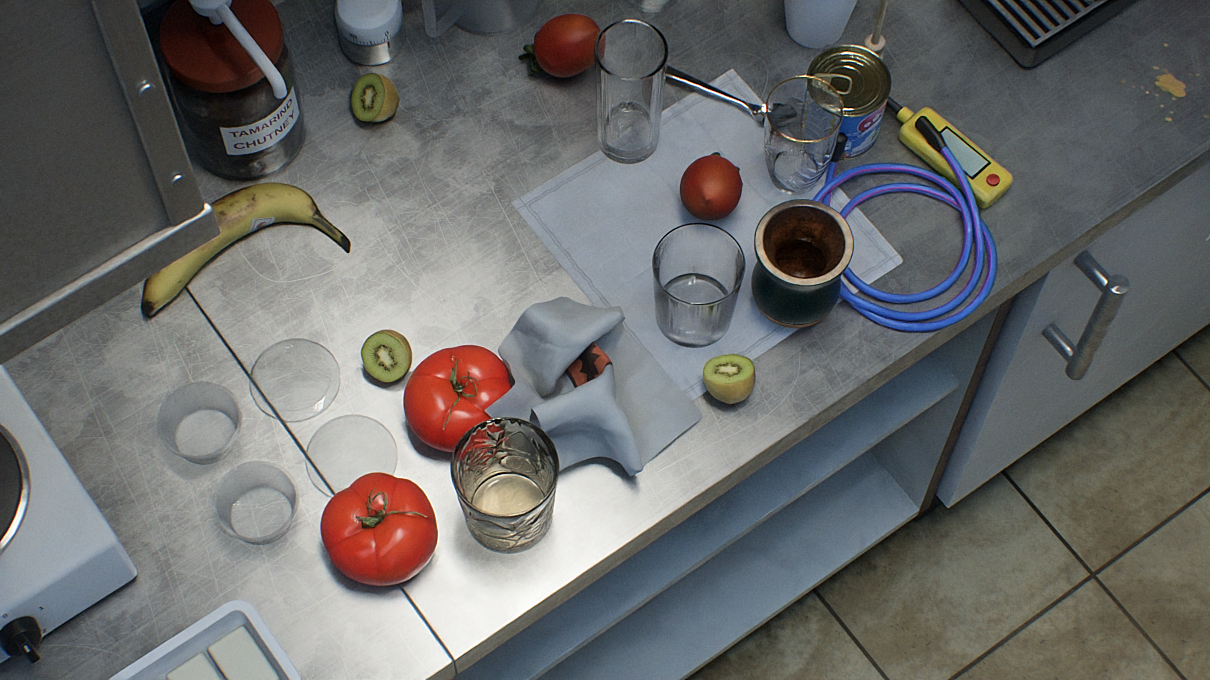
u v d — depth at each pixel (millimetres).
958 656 2637
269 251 1863
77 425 1787
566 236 1871
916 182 1899
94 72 858
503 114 1928
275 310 1837
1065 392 2490
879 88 1855
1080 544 2705
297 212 1856
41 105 854
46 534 1663
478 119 1925
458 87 1940
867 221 1880
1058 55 1961
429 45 1961
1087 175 1904
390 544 1678
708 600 2543
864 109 1845
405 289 1847
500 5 1981
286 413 1793
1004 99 1939
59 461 1691
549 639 2143
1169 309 2491
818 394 1805
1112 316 2055
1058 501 2731
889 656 2636
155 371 1810
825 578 2567
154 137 913
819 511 2595
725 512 2206
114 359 1815
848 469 2621
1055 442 2768
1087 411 2788
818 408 1800
